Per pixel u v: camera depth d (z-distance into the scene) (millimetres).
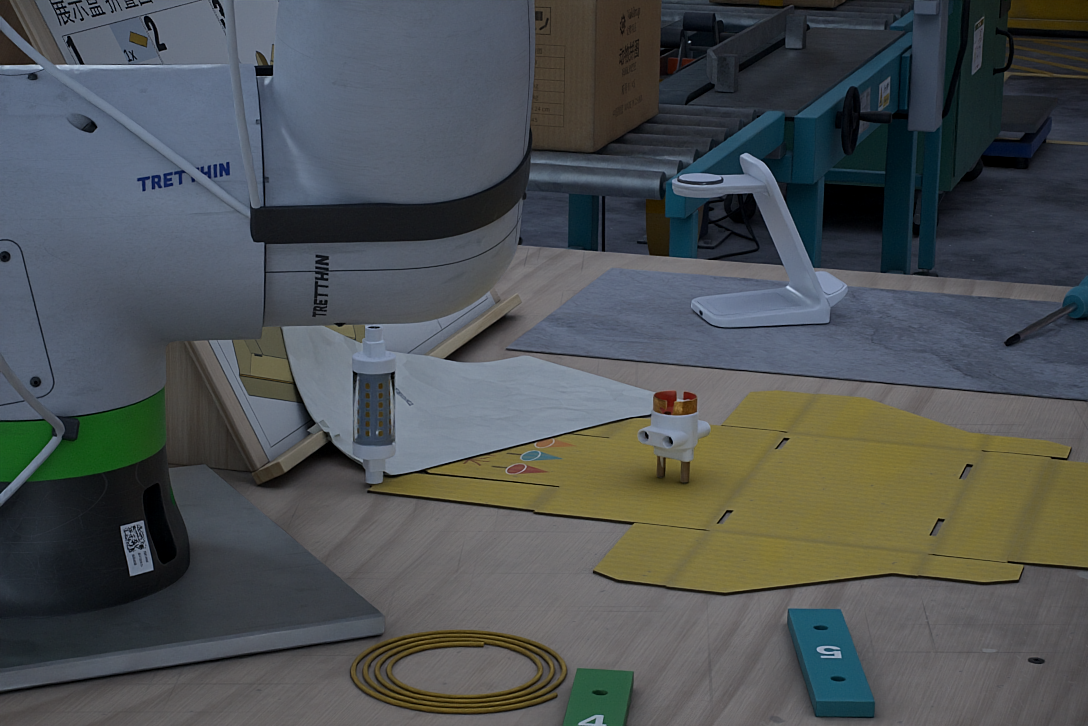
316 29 1196
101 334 1244
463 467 1533
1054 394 1708
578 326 1873
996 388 1721
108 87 1244
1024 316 1918
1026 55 9100
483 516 1450
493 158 1239
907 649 1259
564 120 3594
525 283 2012
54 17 1495
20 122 1222
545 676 1218
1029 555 1391
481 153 1231
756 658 1244
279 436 1531
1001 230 6190
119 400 1259
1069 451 1581
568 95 3584
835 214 6357
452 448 1565
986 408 1680
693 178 1871
